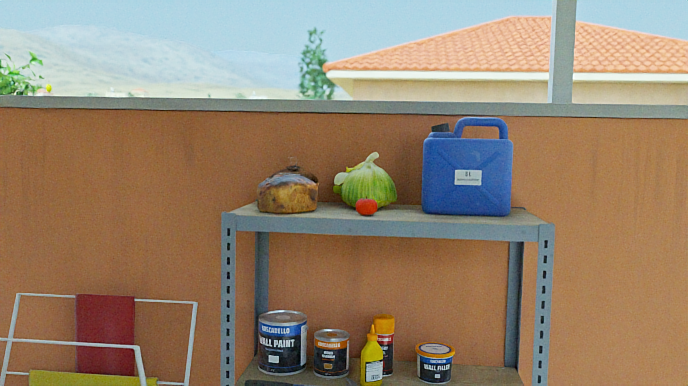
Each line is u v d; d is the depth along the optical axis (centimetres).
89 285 206.8
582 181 187.1
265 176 197.5
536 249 190.2
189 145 199.3
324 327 199.3
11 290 210.0
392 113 189.9
